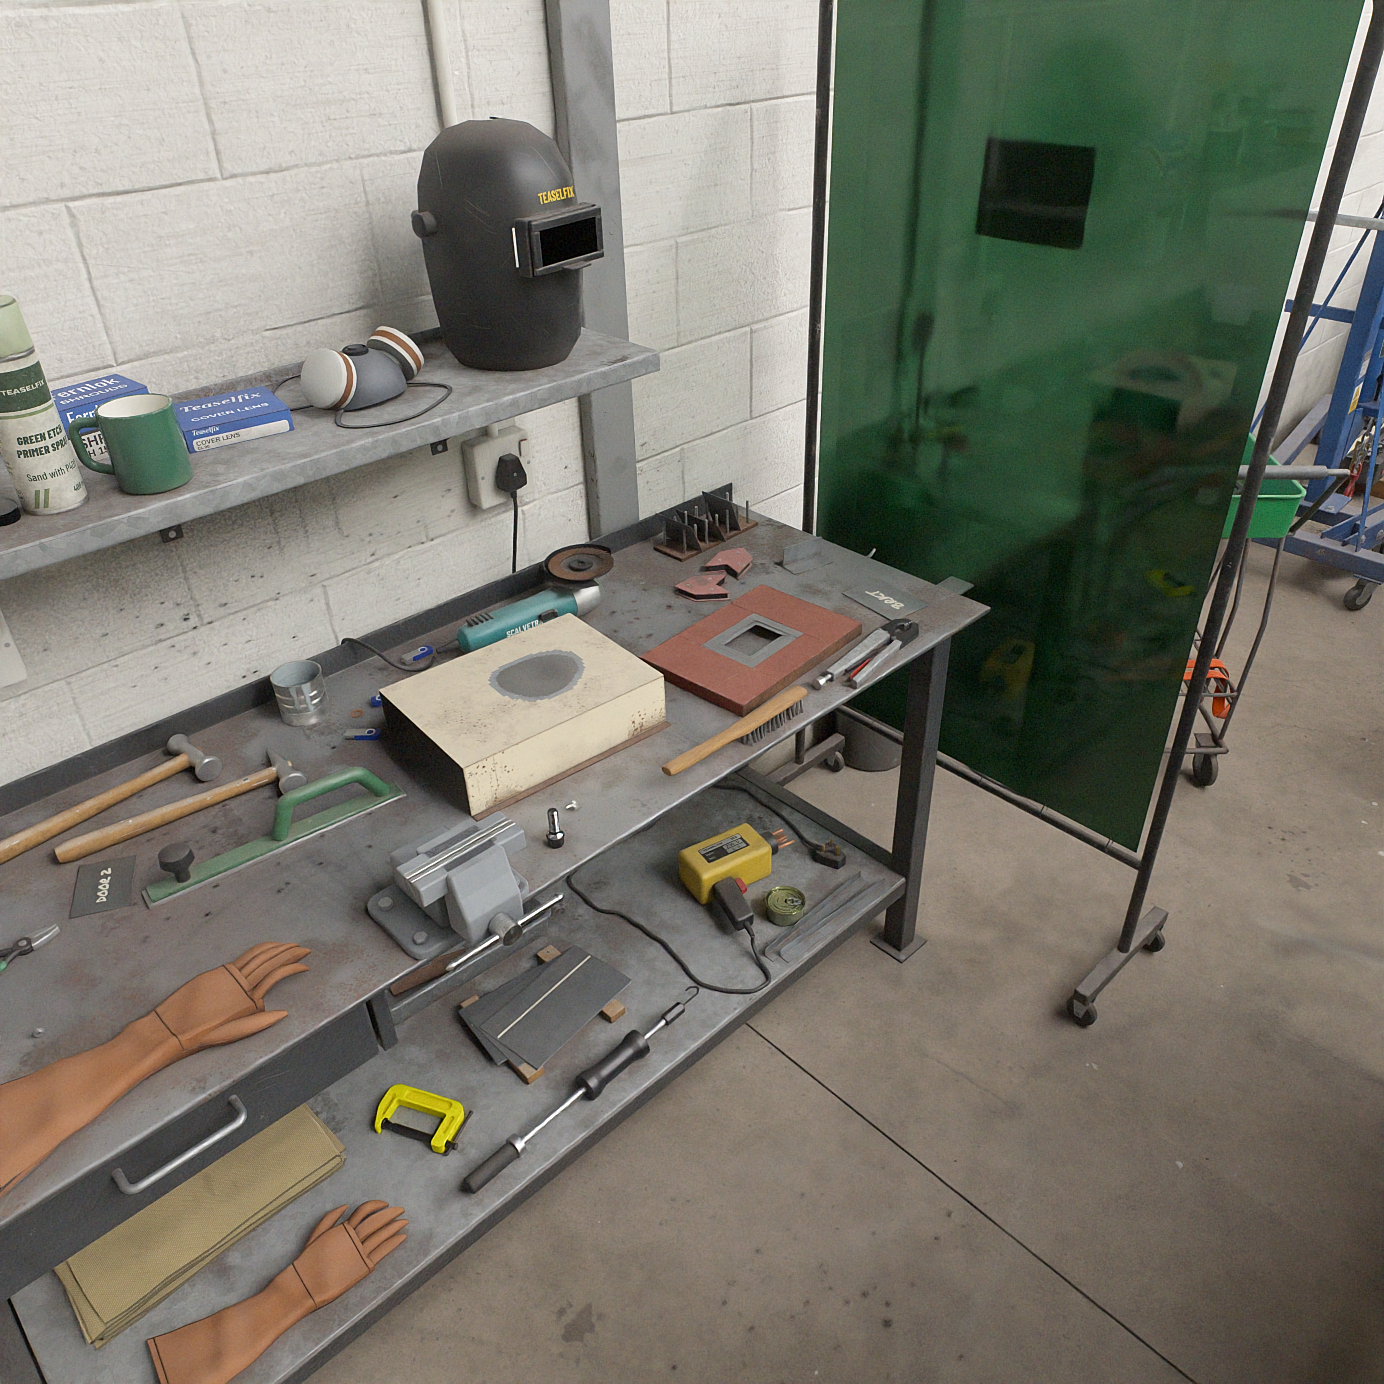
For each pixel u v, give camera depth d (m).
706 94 1.938
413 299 1.711
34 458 1.181
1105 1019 2.267
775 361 2.334
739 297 2.189
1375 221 3.239
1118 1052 2.199
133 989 1.277
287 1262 1.656
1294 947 2.415
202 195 1.447
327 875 1.427
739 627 1.874
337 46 1.488
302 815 1.527
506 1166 1.758
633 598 2.013
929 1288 1.824
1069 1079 2.150
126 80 1.337
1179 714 3.142
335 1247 1.645
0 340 1.115
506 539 2.023
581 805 1.531
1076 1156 2.014
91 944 1.336
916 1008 2.301
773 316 2.278
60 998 1.268
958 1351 1.741
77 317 1.401
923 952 2.428
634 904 2.257
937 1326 1.774
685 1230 1.916
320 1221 1.683
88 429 1.325
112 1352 1.555
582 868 2.349
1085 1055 2.195
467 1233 1.694
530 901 2.216
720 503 2.186
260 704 1.752
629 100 1.835
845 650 1.849
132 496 1.253
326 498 1.742
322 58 1.481
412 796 1.556
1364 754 2.971
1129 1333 1.758
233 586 1.692
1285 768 2.929
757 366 2.302
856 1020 2.279
